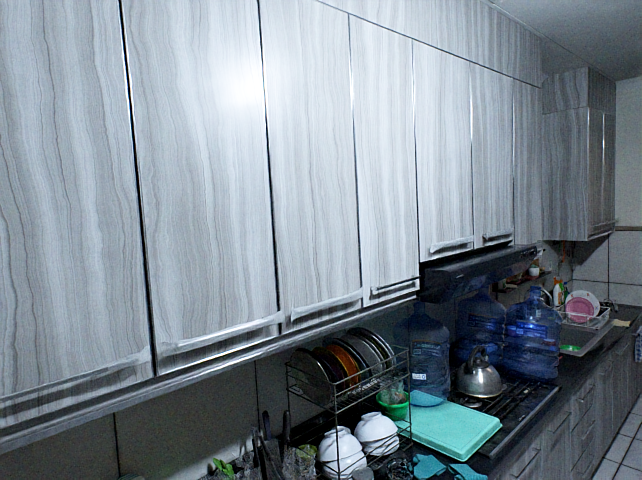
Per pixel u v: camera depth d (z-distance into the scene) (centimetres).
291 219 123.0
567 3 210.0
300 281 126.0
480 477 149.8
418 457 162.5
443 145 180.4
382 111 151.0
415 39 165.0
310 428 175.3
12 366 78.0
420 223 169.8
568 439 224.3
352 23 138.9
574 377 229.1
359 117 142.5
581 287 416.5
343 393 152.8
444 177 181.6
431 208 175.1
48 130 80.9
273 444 155.7
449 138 183.6
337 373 156.6
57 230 82.3
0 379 76.8
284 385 168.0
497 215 219.0
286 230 121.8
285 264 121.8
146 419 130.3
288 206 122.0
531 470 188.5
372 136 147.5
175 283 99.0
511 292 319.7
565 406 219.9
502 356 262.9
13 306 77.8
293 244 123.7
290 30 121.0
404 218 162.0
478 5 199.1
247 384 155.7
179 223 99.3
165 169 96.7
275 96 117.8
